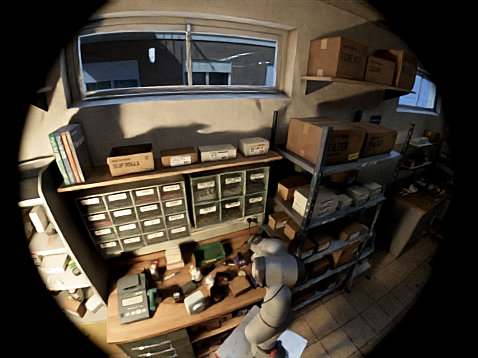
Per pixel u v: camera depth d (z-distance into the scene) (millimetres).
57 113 886
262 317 764
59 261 1107
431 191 2580
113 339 951
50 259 1105
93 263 1163
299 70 1309
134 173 993
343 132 1042
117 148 1050
